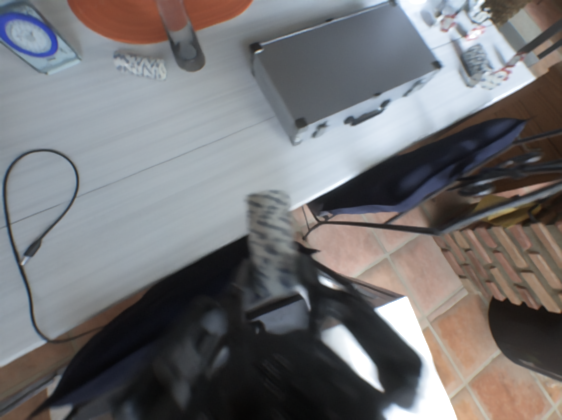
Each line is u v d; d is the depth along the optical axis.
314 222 1.202
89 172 0.372
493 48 0.573
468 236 1.058
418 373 0.079
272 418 0.071
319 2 0.525
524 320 1.075
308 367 0.077
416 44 0.451
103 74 0.413
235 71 0.453
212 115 0.425
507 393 1.150
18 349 0.310
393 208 0.396
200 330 0.124
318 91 0.394
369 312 0.108
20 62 0.396
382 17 0.454
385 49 0.436
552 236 0.774
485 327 1.209
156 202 0.377
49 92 0.392
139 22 0.443
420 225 1.287
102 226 0.357
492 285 1.070
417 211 1.304
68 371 0.279
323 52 0.414
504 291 1.030
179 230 0.372
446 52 0.547
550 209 0.831
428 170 0.420
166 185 0.385
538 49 1.756
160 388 0.088
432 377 0.078
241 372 0.078
